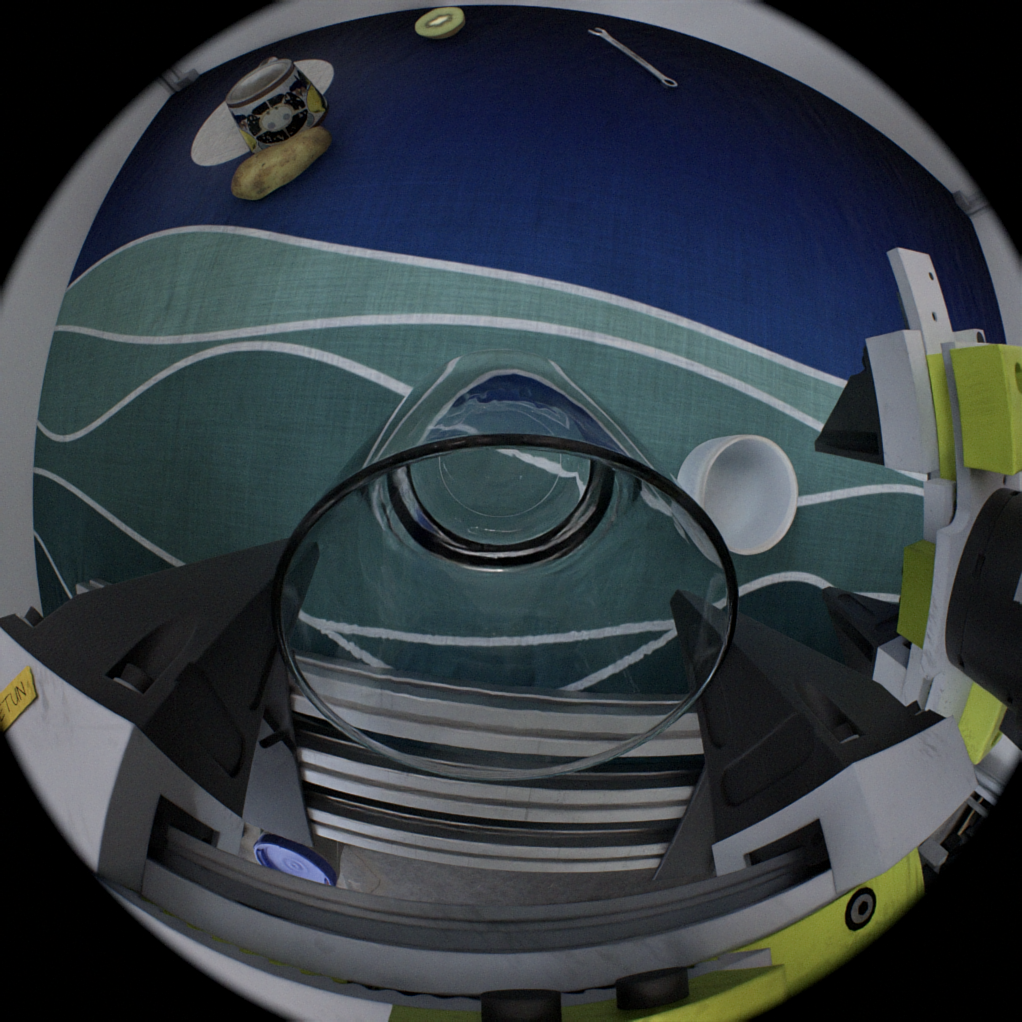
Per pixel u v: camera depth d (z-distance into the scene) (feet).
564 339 0.993
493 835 1.006
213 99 0.864
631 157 0.947
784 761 0.177
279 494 1.014
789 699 0.190
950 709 0.246
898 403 0.299
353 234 0.962
